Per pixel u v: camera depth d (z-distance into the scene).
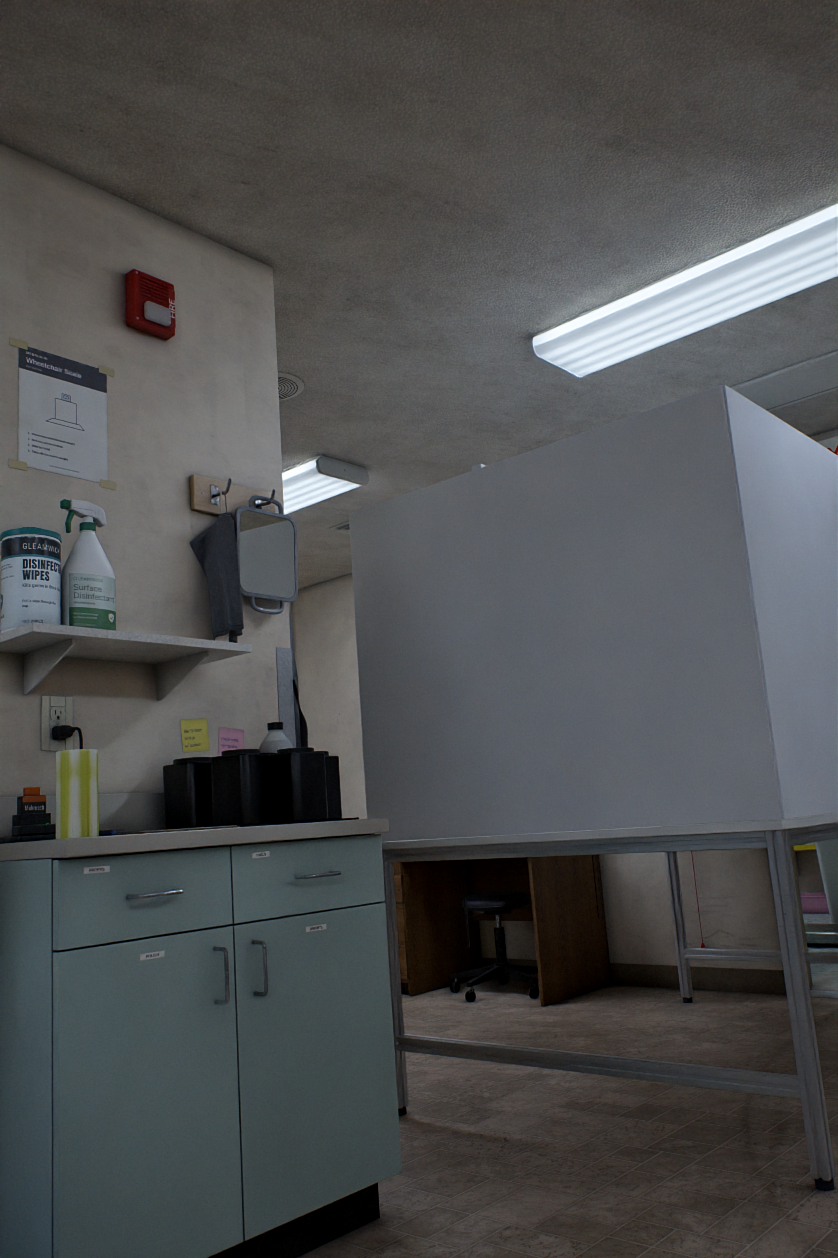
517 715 2.830
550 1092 3.120
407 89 2.218
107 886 1.805
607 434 2.730
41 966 1.745
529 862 4.632
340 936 2.187
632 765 2.582
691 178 2.606
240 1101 1.928
